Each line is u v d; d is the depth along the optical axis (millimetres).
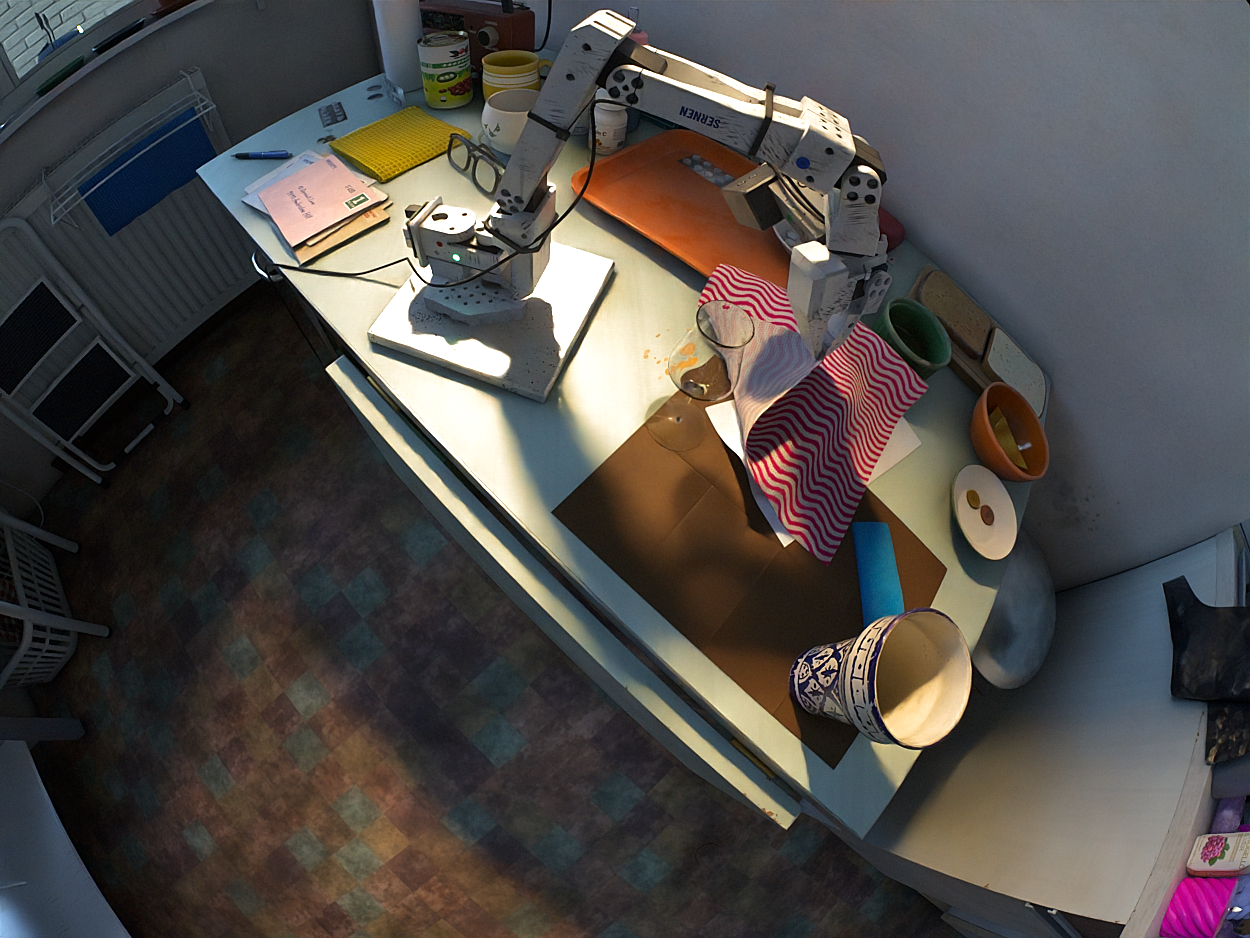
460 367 387
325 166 502
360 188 481
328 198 474
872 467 378
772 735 296
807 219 263
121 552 1018
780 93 504
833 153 186
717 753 315
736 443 371
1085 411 424
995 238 414
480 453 370
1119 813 209
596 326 422
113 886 631
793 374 350
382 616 1017
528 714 952
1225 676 146
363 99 607
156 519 1063
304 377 1247
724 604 332
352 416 1204
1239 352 159
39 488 1023
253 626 983
